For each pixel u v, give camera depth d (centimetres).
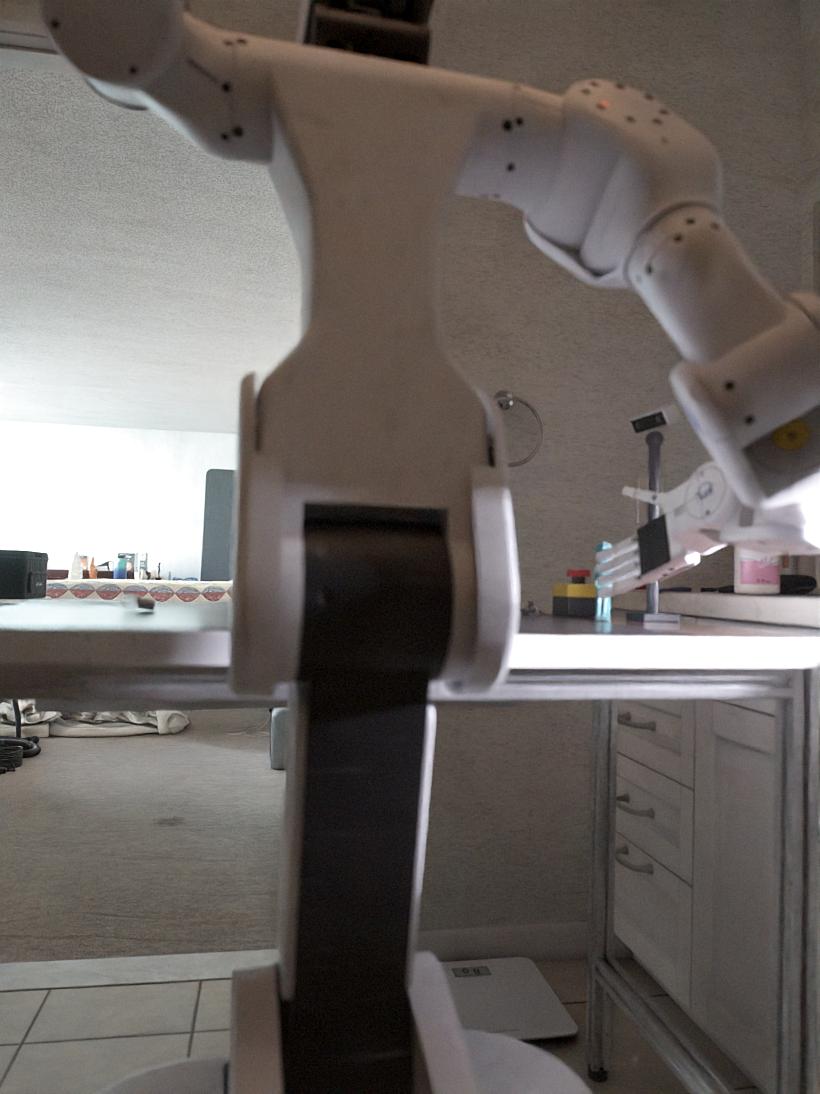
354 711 60.2
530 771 178.4
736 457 63.0
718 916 131.9
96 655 71.5
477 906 174.8
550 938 176.5
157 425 813.6
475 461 62.9
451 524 61.5
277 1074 59.9
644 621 115.9
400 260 64.2
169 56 61.3
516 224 183.2
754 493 65.5
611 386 186.0
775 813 88.3
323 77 65.2
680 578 187.3
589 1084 132.3
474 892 174.8
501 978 162.7
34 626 72.7
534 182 72.3
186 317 468.1
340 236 63.3
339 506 61.1
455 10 182.6
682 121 68.7
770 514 81.4
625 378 186.7
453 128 67.4
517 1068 77.1
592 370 185.2
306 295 65.0
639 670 82.7
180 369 588.0
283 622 56.2
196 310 455.2
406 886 63.9
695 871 138.2
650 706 157.1
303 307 67.2
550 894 178.1
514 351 181.8
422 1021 65.9
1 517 805.0
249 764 353.5
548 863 178.3
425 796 63.5
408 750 61.8
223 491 825.1
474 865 175.1
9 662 70.1
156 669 73.4
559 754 179.8
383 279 63.5
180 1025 146.6
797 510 73.8
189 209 328.6
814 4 194.9
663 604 150.1
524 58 185.3
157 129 269.3
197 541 840.8
